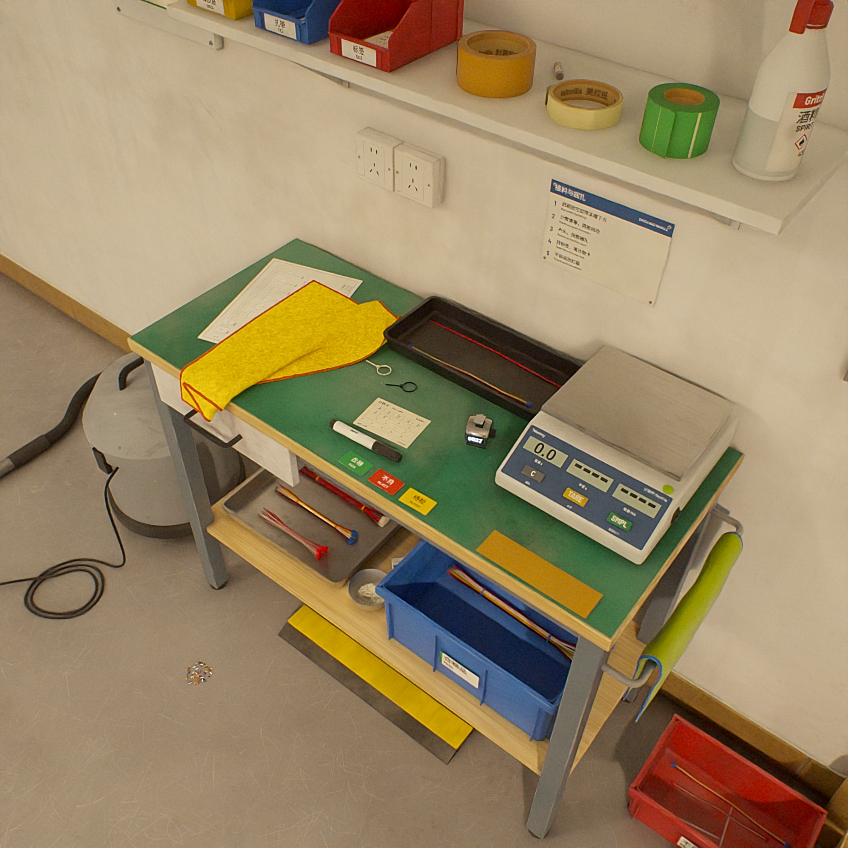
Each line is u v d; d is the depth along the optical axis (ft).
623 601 3.747
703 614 4.431
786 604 4.935
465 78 3.447
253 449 4.789
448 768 5.787
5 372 8.600
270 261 5.580
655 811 5.264
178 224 6.819
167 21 5.395
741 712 5.751
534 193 4.420
